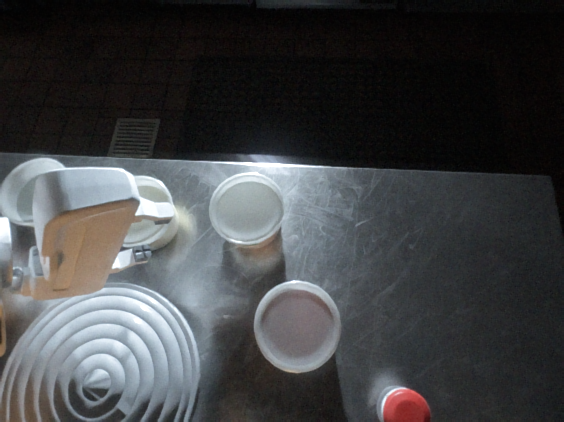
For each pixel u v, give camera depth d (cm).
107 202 30.9
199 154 176.1
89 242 34.9
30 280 38.9
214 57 198.0
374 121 177.1
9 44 211.5
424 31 196.8
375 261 62.5
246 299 61.4
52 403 50.8
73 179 30.8
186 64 198.0
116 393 50.8
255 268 63.3
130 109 189.5
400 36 196.5
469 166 165.4
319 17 205.4
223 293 62.0
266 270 63.0
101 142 182.6
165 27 209.2
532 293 59.1
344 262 62.7
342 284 61.4
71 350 53.3
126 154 179.1
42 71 202.3
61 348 53.5
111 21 213.5
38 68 203.3
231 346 58.8
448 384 55.0
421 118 177.2
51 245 31.0
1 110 193.9
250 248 62.9
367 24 201.0
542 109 174.7
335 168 69.5
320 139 175.2
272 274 62.7
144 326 53.9
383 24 200.4
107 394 50.8
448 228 63.9
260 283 62.3
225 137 179.3
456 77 183.8
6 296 64.0
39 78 200.6
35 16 218.8
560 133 169.4
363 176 68.5
